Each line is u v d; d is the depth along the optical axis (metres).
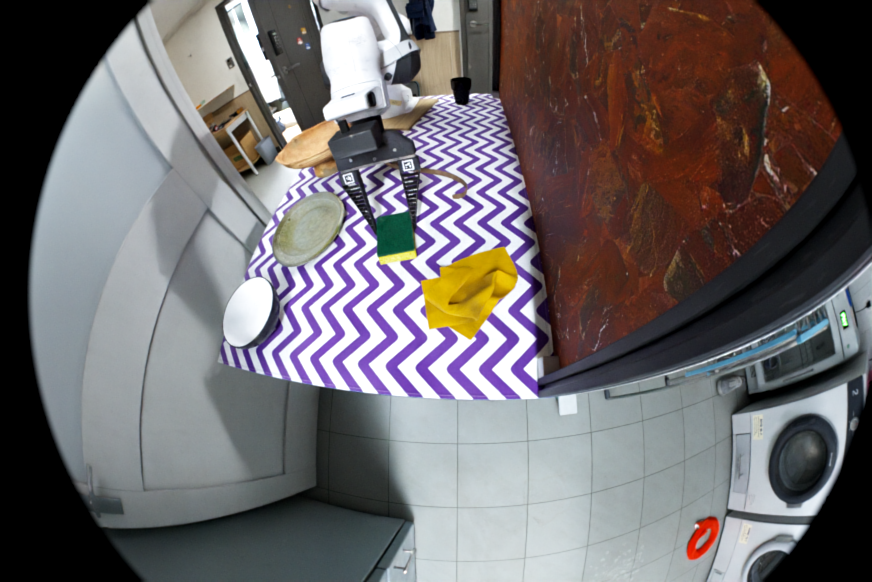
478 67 1.575
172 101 0.220
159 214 0.290
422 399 1.011
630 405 0.911
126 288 0.212
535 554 0.642
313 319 0.411
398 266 0.449
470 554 0.672
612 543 0.600
